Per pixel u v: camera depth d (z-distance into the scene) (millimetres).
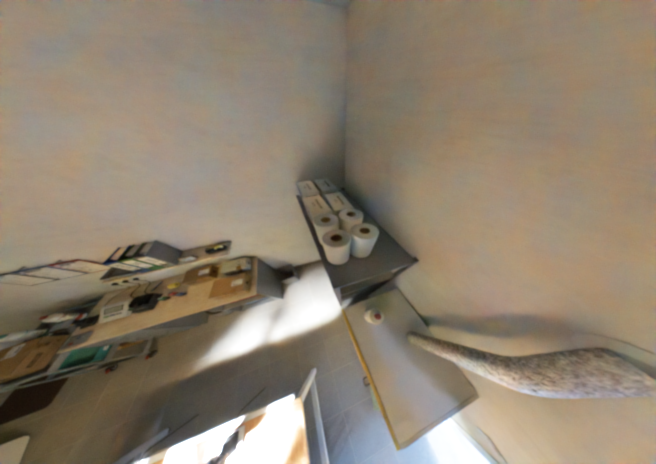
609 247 226
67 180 679
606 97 190
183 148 713
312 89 681
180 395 1417
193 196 927
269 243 1649
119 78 503
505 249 353
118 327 1214
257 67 576
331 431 1250
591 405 313
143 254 1051
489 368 342
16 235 800
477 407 682
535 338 363
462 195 398
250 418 916
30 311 1349
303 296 2144
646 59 164
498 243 361
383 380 661
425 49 353
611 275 234
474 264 439
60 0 382
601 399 295
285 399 974
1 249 835
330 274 631
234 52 531
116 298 1401
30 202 703
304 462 799
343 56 624
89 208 802
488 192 342
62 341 1202
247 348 1688
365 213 987
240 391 1433
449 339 689
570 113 216
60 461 1158
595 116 200
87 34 427
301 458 808
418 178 513
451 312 608
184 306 1336
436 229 522
